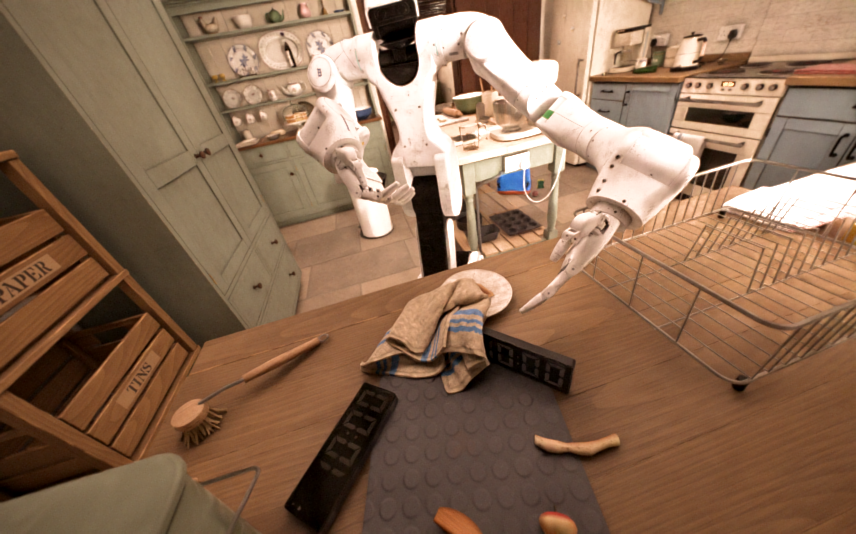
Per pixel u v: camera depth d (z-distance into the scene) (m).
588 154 0.558
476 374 0.426
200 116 1.498
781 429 0.331
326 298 2.176
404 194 0.477
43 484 0.848
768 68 1.918
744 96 1.853
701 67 2.303
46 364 0.978
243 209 1.676
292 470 0.379
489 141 1.723
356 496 0.345
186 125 1.333
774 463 0.309
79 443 0.753
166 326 1.140
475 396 0.416
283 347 0.561
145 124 1.082
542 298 0.394
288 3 2.734
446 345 0.436
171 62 1.375
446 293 0.493
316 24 2.862
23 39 0.727
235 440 0.425
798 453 0.312
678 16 2.569
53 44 0.812
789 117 1.693
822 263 0.485
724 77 1.921
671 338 0.421
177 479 0.202
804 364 0.384
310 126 0.531
